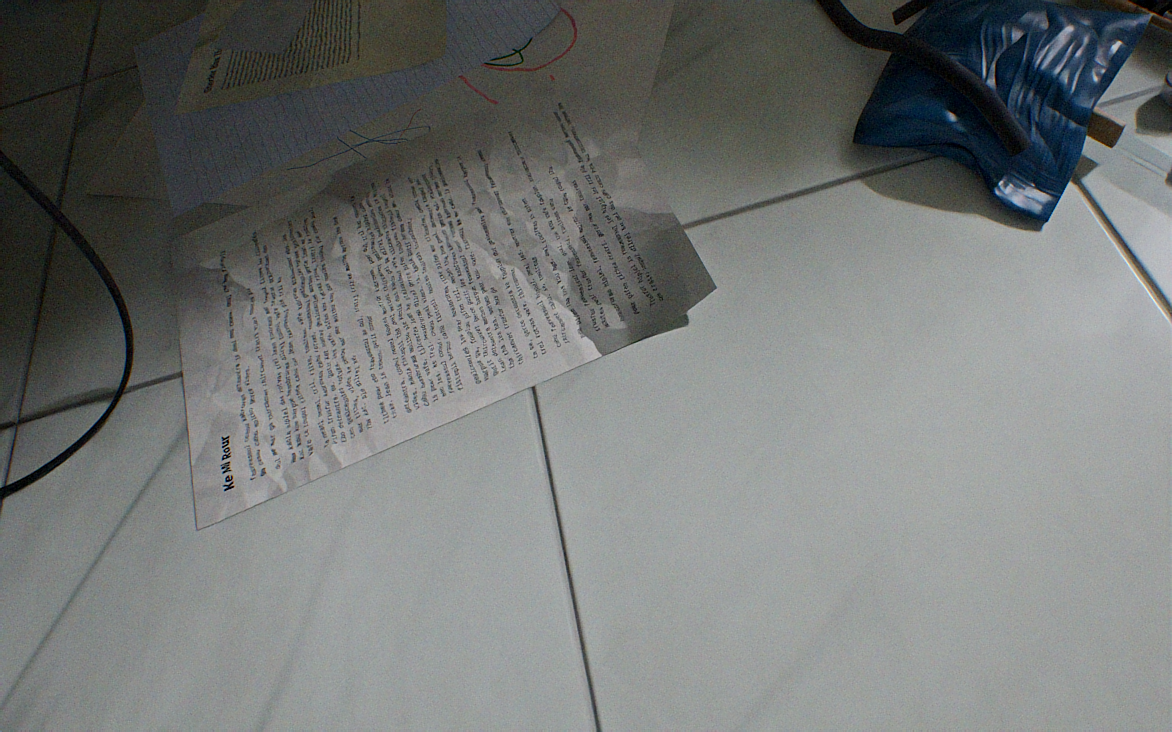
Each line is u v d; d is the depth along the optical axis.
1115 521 0.334
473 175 0.498
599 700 0.336
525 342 0.430
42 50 0.662
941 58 0.423
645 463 0.385
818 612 0.337
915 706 0.314
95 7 0.680
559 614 0.357
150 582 0.402
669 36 0.531
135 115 0.593
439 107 0.537
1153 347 0.367
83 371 0.479
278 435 0.430
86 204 0.555
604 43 0.538
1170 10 0.450
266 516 0.408
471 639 0.358
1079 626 0.317
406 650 0.361
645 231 0.451
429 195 0.496
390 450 0.414
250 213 0.519
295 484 0.414
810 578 0.345
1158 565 0.323
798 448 0.374
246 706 0.362
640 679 0.337
